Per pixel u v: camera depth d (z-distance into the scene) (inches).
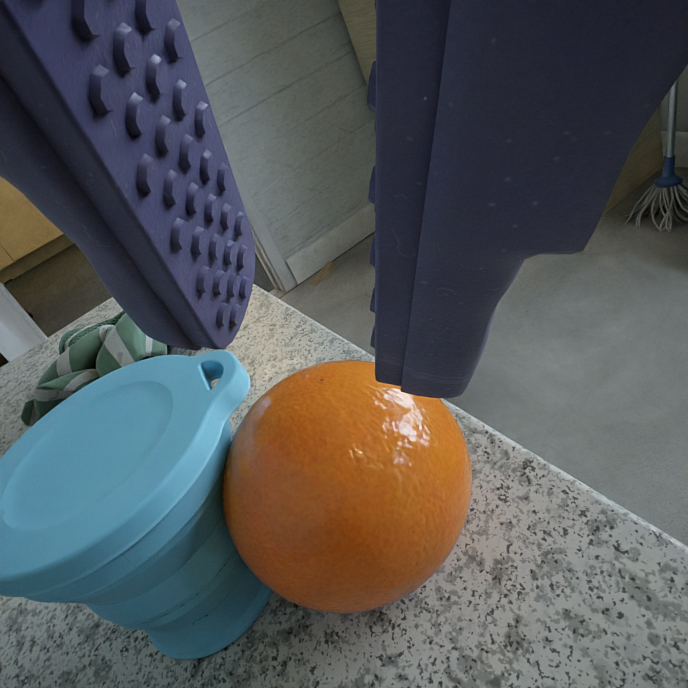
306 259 96.58
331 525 5.68
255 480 6.04
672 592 6.12
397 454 5.91
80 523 5.83
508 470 8.17
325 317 84.83
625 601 6.23
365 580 5.86
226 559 7.15
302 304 90.94
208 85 80.69
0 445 15.05
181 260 2.20
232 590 7.52
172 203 2.01
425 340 2.10
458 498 6.33
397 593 6.20
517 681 6.04
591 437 50.10
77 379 13.72
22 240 176.81
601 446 48.99
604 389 53.72
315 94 89.35
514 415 55.54
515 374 59.90
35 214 176.55
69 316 131.09
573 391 55.00
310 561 5.78
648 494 44.01
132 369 8.17
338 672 6.85
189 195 2.14
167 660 7.91
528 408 55.54
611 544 6.78
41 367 18.23
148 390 7.55
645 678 5.62
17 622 9.64
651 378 52.58
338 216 98.09
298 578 5.93
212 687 7.33
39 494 6.62
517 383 58.76
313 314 86.97
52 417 7.97
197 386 7.08
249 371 13.07
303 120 89.60
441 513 6.08
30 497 6.65
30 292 160.69
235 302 2.91
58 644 8.91
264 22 82.10
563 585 6.62
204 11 77.57
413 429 6.13
